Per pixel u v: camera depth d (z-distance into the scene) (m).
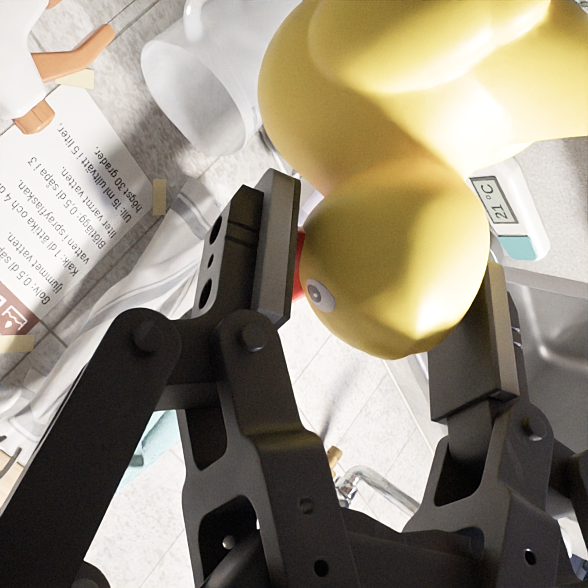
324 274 0.147
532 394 1.143
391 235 0.137
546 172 0.536
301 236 0.152
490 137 0.155
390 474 1.085
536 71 0.137
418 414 1.071
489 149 0.160
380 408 1.021
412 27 0.132
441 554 0.121
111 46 0.591
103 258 0.631
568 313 1.060
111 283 0.643
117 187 0.624
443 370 0.165
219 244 0.137
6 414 0.569
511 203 0.555
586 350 1.105
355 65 0.140
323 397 0.916
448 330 0.151
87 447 0.098
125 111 0.614
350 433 0.980
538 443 0.143
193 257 0.624
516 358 0.160
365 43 0.137
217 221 0.146
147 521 0.743
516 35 0.134
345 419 0.964
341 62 0.141
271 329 0.124
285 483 0.105
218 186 0.707
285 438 0.110
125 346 0.108
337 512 0.107
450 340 0.166
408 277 0.137
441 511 0.143
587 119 0.147
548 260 0.612
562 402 1.118
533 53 0.135
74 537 0.092
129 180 0.631
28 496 0.092
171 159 0.659
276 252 0.134
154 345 0.109
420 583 0.116
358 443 1.001
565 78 0.137
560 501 0.149
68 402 0.100
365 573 0.112
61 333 0.619
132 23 0.600
